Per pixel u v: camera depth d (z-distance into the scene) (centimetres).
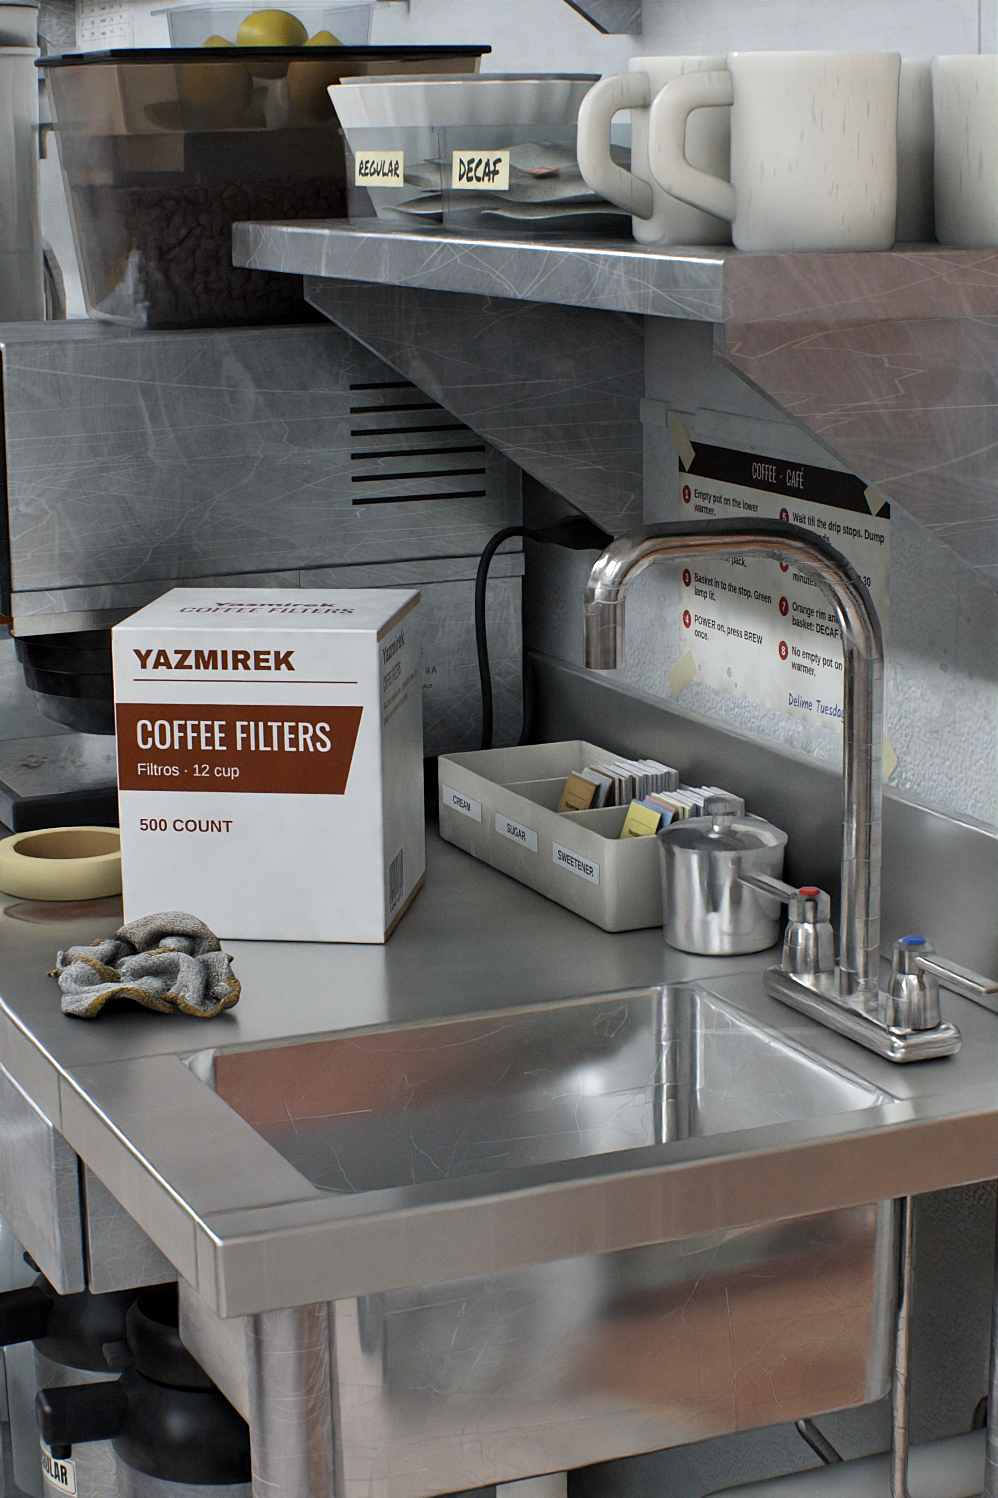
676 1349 138.8
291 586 199.0
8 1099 161.8
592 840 173.8
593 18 188.7
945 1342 170.0
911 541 165.4
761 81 129.8
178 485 194.4
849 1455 182.3
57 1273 155.5
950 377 138.9
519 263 146.8
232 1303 126.5
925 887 161.8
